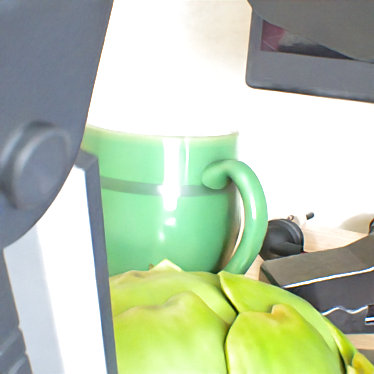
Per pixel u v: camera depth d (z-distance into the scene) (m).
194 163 0.450
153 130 0.521
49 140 0.053
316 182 0.702
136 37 0.750
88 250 0.070
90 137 0.462
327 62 0.480
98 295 0.075
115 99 0.765
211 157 0.454
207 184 0.452
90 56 0.056
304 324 0.173
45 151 0.053
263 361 0.161
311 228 0.670
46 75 0.053
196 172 0.450
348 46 0.127
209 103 0.731
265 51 0.491
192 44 0.730
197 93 0.734
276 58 0.489
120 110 0.765
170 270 0.189
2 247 0.057
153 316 0.166
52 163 0.054
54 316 0.069
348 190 0.692
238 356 0.161
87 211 0.067
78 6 0.052
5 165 0.052
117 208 0.451
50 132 0.053
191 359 0.158
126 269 0.457
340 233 0.662
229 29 0.715
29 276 0.067
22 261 0.066
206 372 0.158
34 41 0.050
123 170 0.449
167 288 0.178
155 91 0.749
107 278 0.075
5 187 0.053
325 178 0.698
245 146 0.723
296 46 0.485
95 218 0.069
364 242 0.486
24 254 0.065
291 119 0.704
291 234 0.561
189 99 0.738
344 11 0.123
